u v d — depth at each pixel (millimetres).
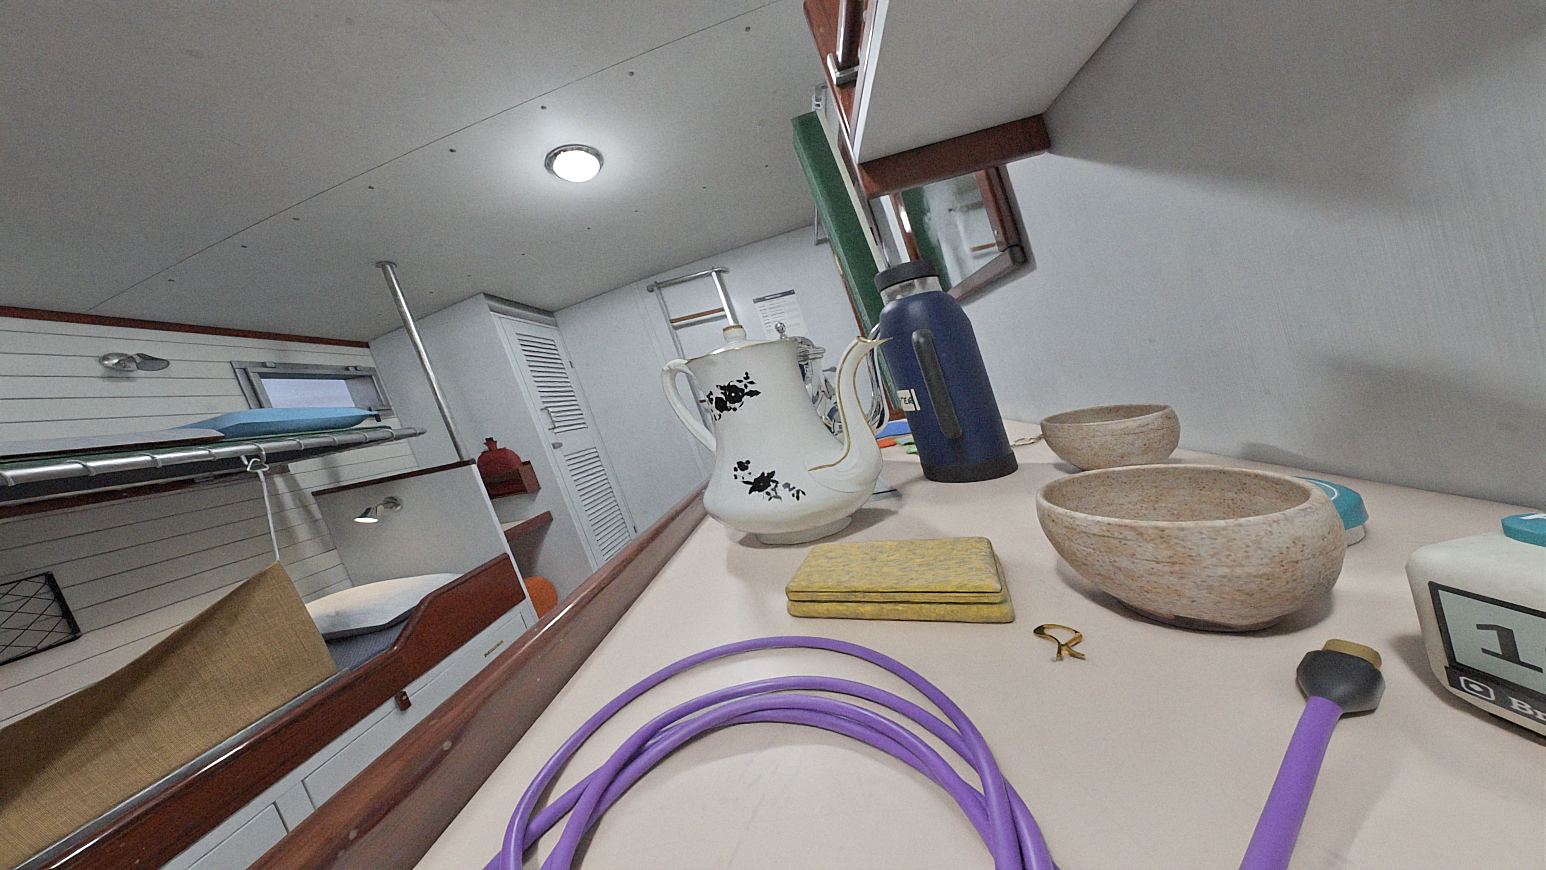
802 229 2092
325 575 1487
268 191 982
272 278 1286
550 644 216
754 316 2169
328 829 122
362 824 127
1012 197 511
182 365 1321
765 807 130
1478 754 106
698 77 1004
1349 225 229
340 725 895
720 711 162
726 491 336
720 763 149
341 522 1528
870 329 1117
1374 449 251
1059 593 208
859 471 324
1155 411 359
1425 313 212
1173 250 332
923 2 260
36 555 985
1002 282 601
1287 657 145
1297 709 127
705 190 1519
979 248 613
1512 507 203
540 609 1729
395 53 767
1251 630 160
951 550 238
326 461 1605
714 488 352
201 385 1347
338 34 712
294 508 1470
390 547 1514
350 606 1187
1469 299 197
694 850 122
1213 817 104
